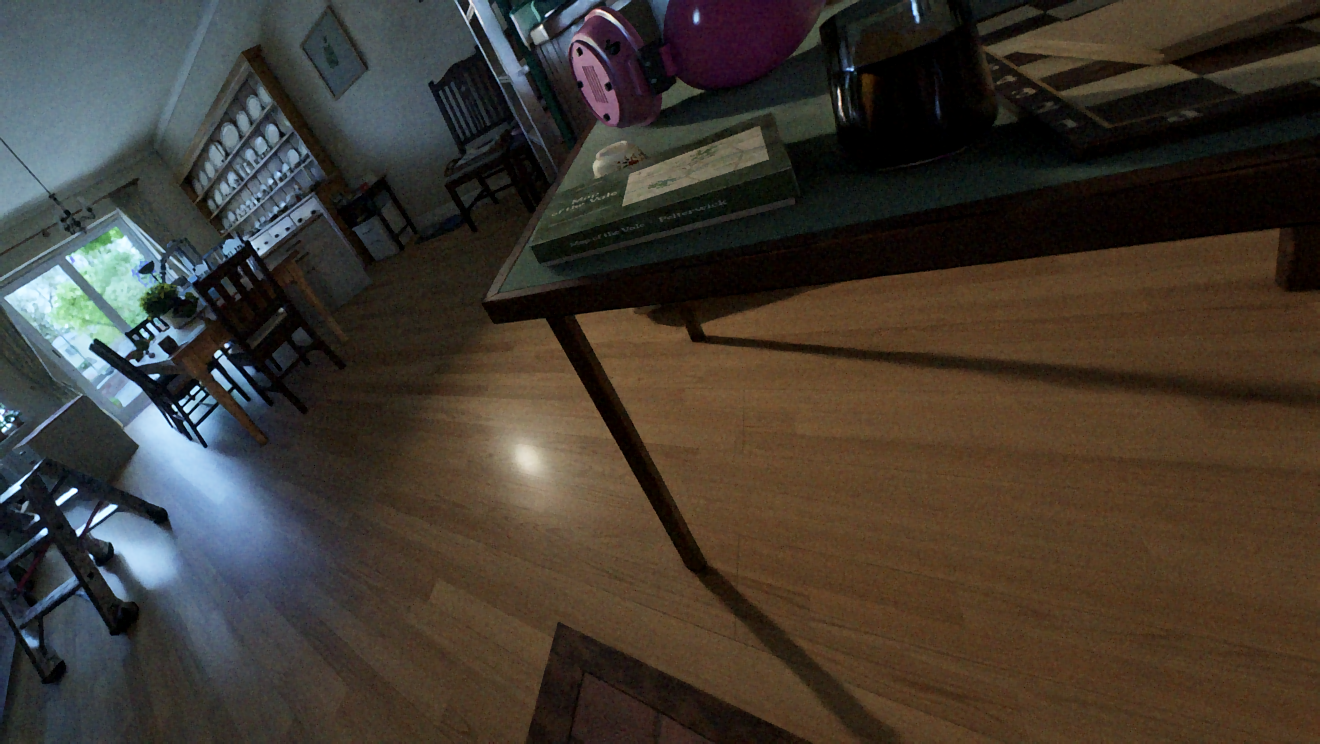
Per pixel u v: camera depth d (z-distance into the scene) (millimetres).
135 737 1175
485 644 827
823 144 405
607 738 622
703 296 396
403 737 785
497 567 936
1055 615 470
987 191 268
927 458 644
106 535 2579
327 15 2998
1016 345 680
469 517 1086
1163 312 599
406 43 2799
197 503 2148
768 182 364
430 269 2812
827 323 908
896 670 511
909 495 625
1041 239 249
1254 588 406
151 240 5501
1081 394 591
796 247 329
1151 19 261
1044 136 268
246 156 4601
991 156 285
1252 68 213
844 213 325
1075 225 238
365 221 3631
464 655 834
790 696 548
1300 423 458
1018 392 635
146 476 3026
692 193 409
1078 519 511
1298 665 365
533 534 945
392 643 944
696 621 665
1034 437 589
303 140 3735
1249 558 420
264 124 4110
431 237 3409
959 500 589
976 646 488
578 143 884
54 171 4425
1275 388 487
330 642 1042
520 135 2270
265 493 1812
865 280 930
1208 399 515
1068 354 632
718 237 393
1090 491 521
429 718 784
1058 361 633
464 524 1078
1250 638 389
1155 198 215
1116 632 438
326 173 3835
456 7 2480
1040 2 354
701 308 1157
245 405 2926
